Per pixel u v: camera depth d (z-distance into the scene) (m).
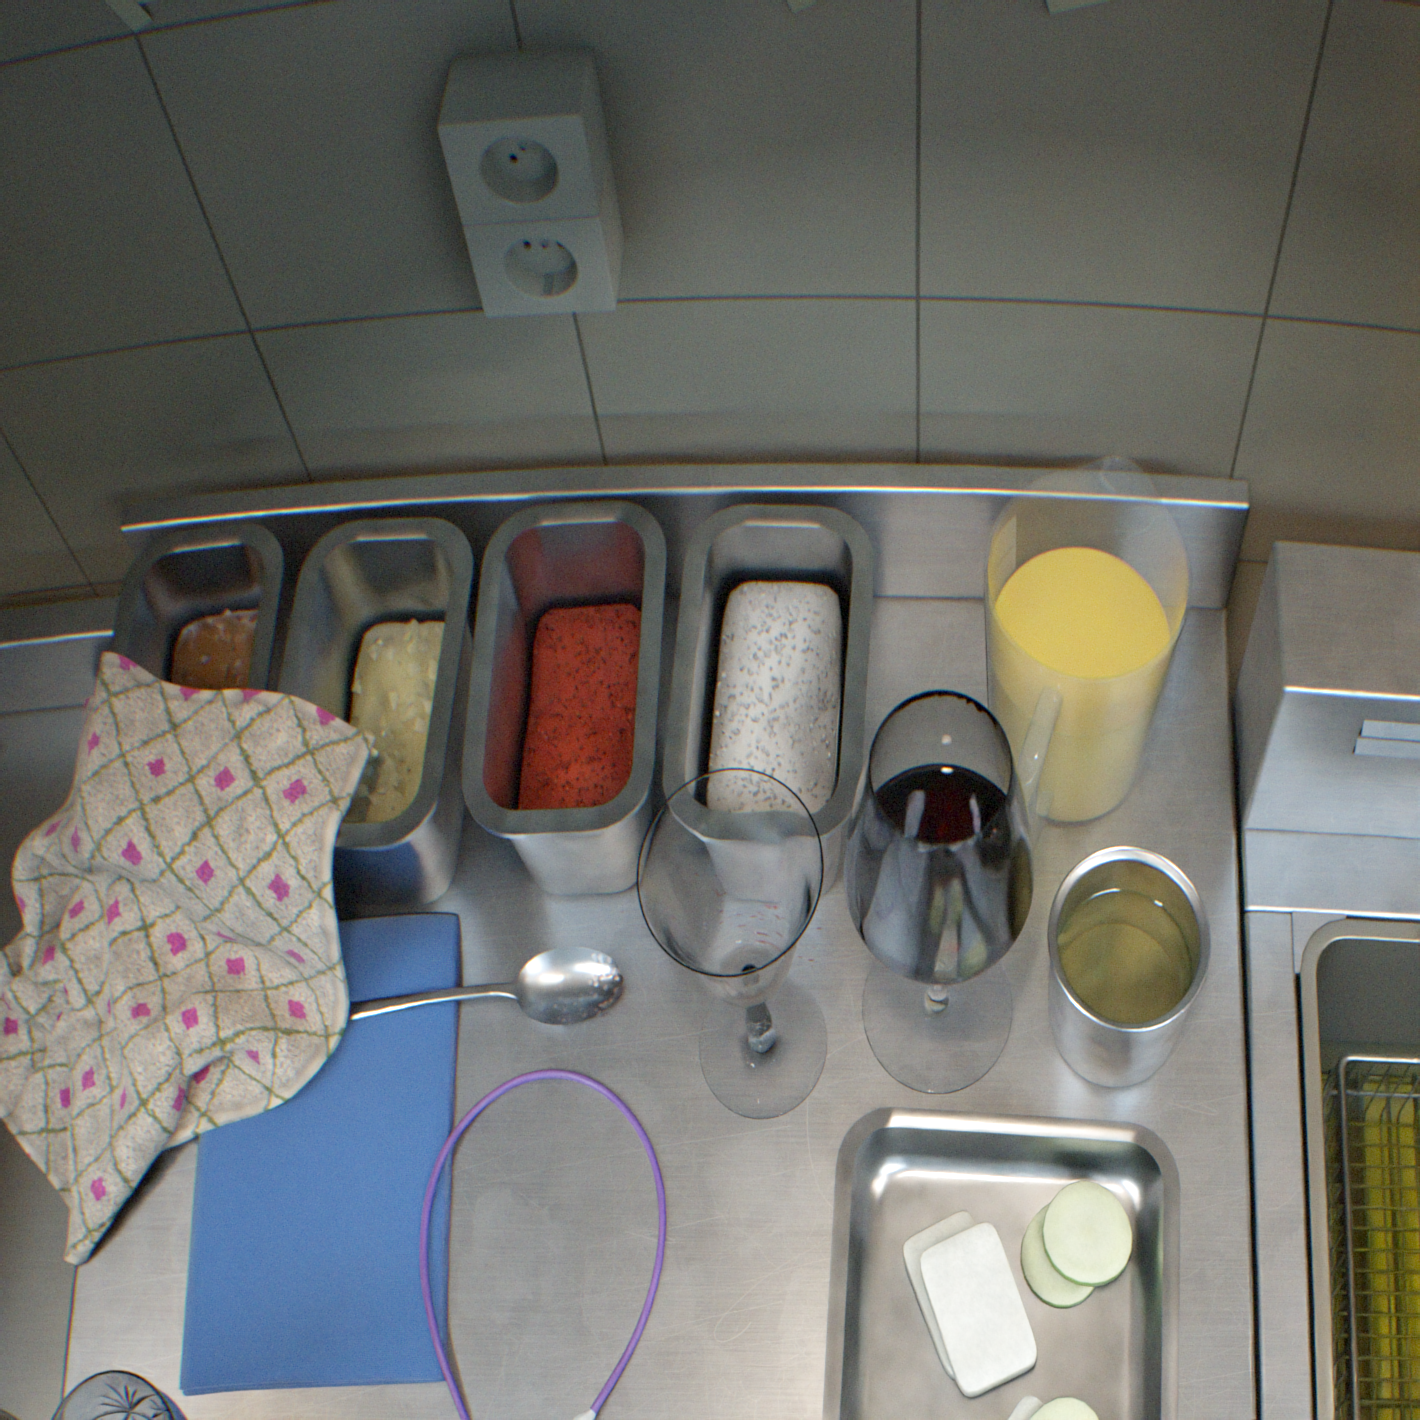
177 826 0.867
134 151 0.757
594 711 0.958
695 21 0.730
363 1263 0.921
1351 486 1.028
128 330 0.870
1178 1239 0.922
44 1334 0.969
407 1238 0.925
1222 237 0.854
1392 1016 1.082
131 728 0.879
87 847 0.871
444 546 0.913
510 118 0.727
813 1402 0.922
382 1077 0.944
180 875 0.874
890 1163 0.946
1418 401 0.957
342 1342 0.910
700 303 0.897
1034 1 0.724
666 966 0.971
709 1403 0.920
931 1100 0.960
